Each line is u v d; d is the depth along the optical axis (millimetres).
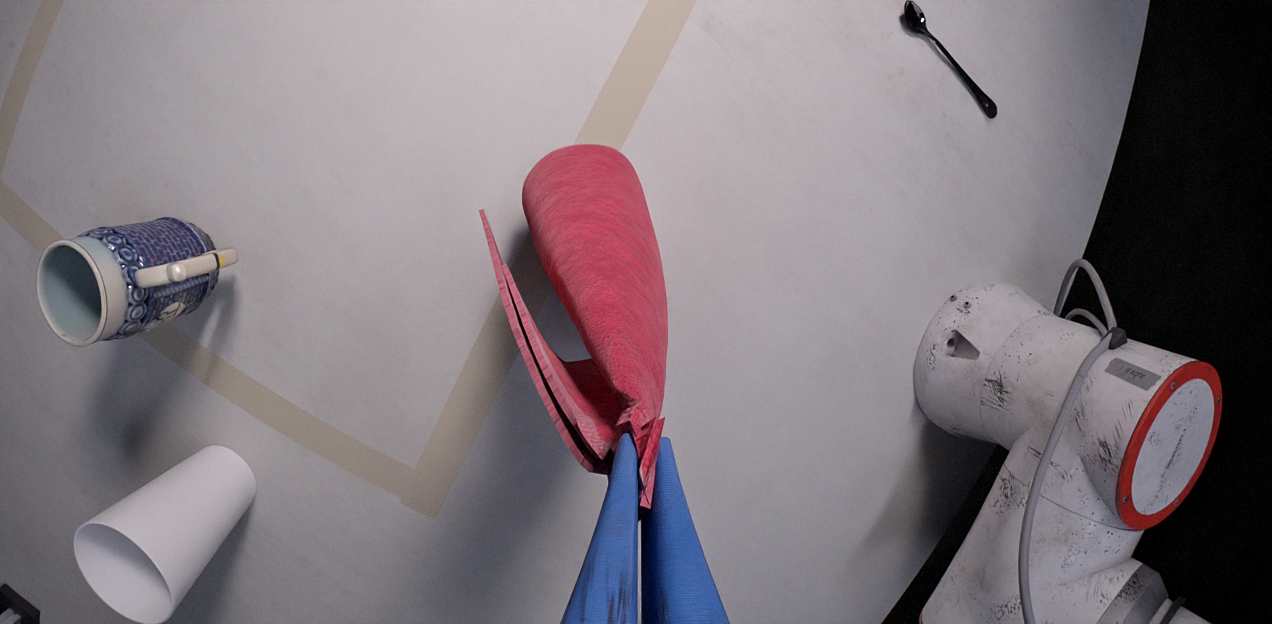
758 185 413
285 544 364
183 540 252
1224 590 1668
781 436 413
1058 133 449
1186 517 1589
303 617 362
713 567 405
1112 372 260
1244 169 1626
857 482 420
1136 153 1525
